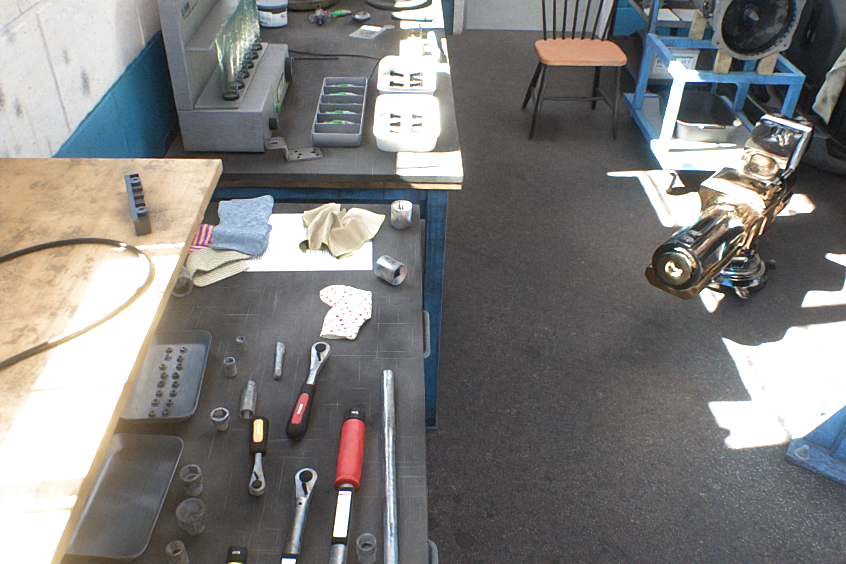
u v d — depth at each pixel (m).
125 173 0.995
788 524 1.959
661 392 2.355
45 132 1.174
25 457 0.604
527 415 2.263
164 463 1.033
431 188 1.666
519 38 5.099
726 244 2.444
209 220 1.562
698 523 1.958
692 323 2.638
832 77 3.815
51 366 0.692
